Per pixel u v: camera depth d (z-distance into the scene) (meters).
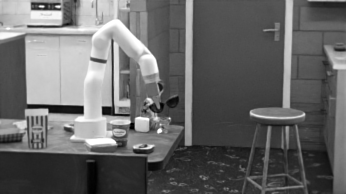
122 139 3.329
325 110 6.062
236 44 6.389
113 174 2.722
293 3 6.250
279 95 6.403
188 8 6.384
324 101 6.340
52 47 7.859
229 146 6.560
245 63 6.403
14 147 3.330
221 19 6.374
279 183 5.434
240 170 5.780
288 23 6.283
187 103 6.515
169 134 3.606
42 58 7.894
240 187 5.330
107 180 2.729
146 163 2.700
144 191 2.715
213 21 6.387
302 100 6.365
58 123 3.849
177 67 6.478
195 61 6.463
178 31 6.428
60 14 8.028
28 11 8.470
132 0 5.320
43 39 7.860
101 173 2.728
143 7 5.317
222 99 6.481
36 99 7.975
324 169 5.820
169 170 5.770
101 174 2.729
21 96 6.079
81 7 8.374
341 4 6.195
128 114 7.978
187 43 6.433
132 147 3.340
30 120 3.286
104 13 8.346
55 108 8.023
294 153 6.322
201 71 6.469
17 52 5.959
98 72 3.557
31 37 7.876
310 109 6.367
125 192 2.726
